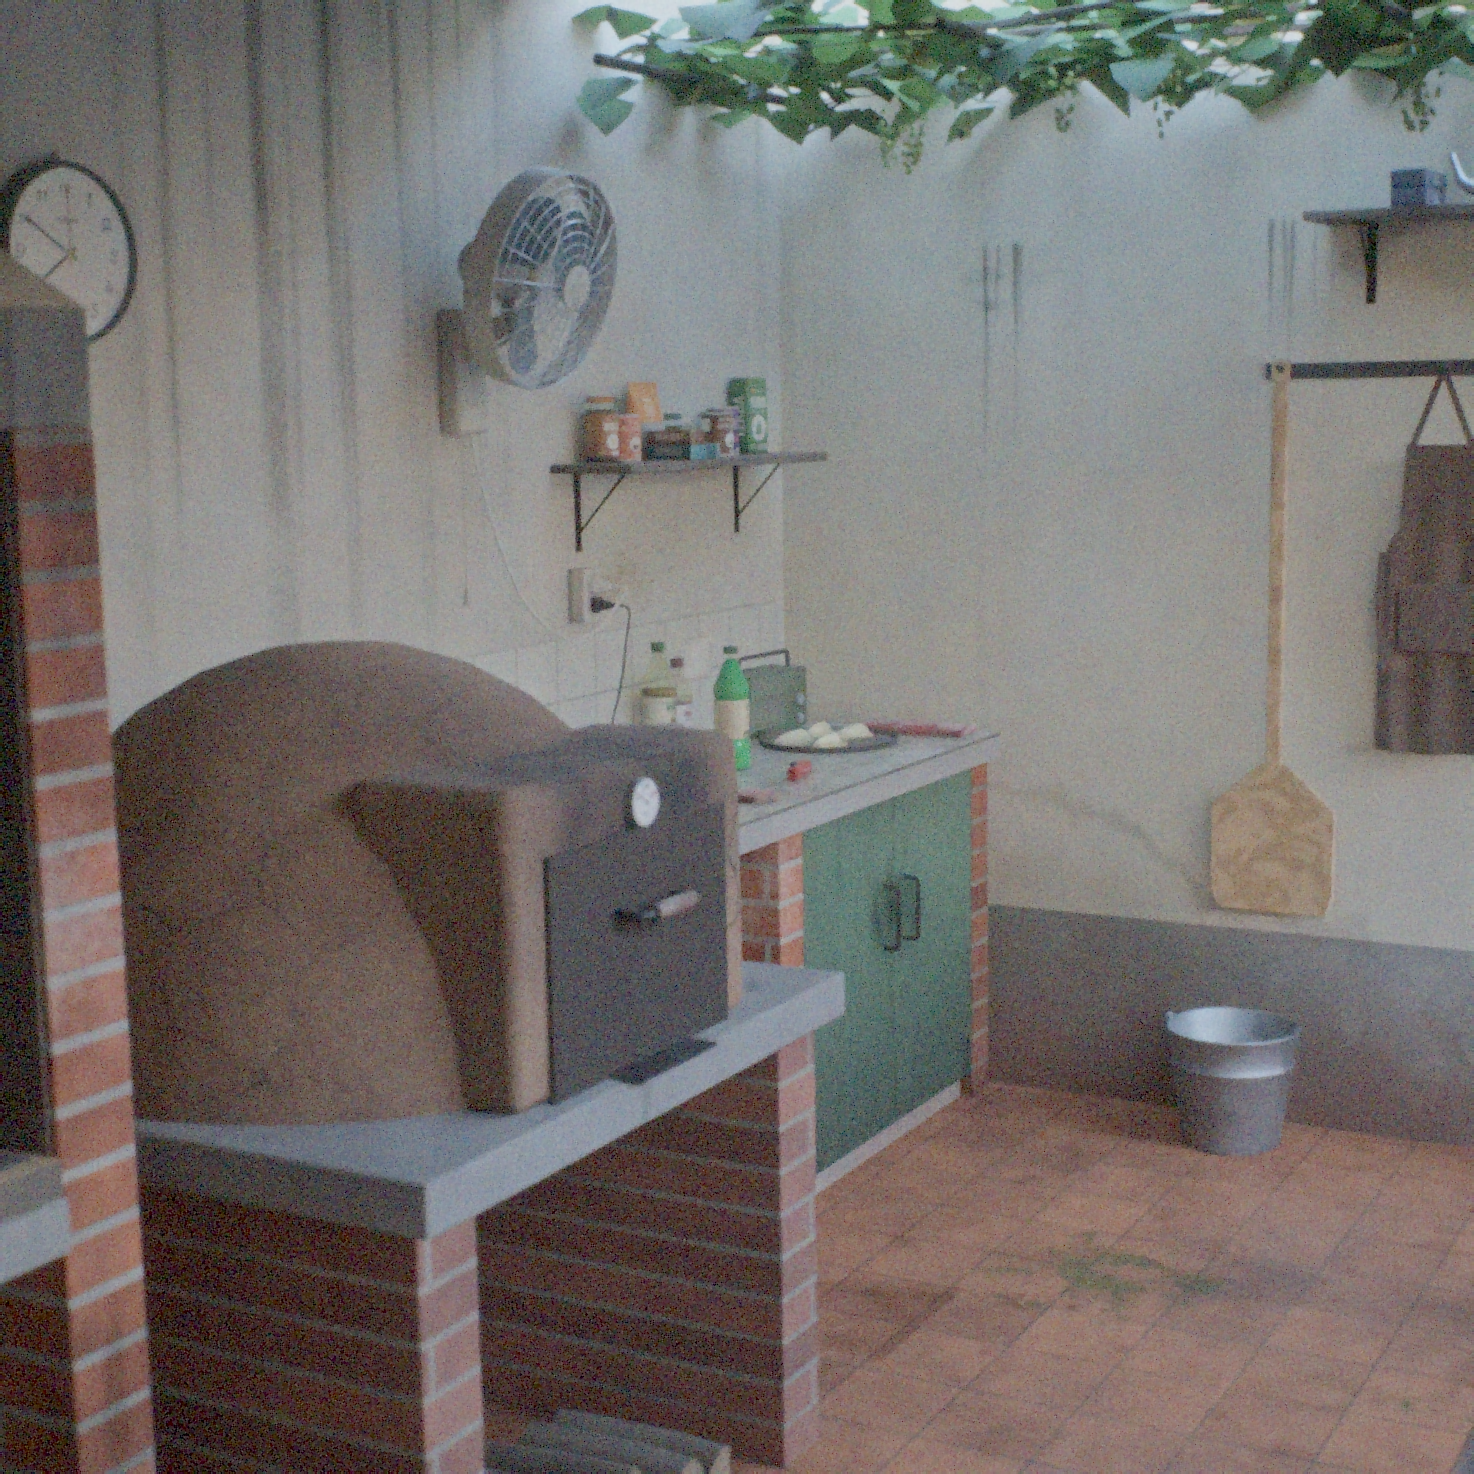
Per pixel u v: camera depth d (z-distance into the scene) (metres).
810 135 5.494
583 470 4.712
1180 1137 5.160
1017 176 5.255
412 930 2.907
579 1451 3.526
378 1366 2.752
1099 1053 5.454
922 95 4.756
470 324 4.179
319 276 4.072
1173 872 5.301
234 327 3.884
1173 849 5.294
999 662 5.443
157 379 3.729
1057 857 5.438
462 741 3.082
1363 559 4.989
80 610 2.523
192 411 3.806
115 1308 2.631
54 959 2.517
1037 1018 5.521
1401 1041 5.093
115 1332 2.633
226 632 3.910
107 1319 2.621
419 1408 2.729
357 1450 2.788
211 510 3.860
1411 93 4.805
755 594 5.574
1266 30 4.317
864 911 4.889
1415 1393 3.818
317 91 4.038
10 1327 2.620
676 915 3.175
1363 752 5.047
